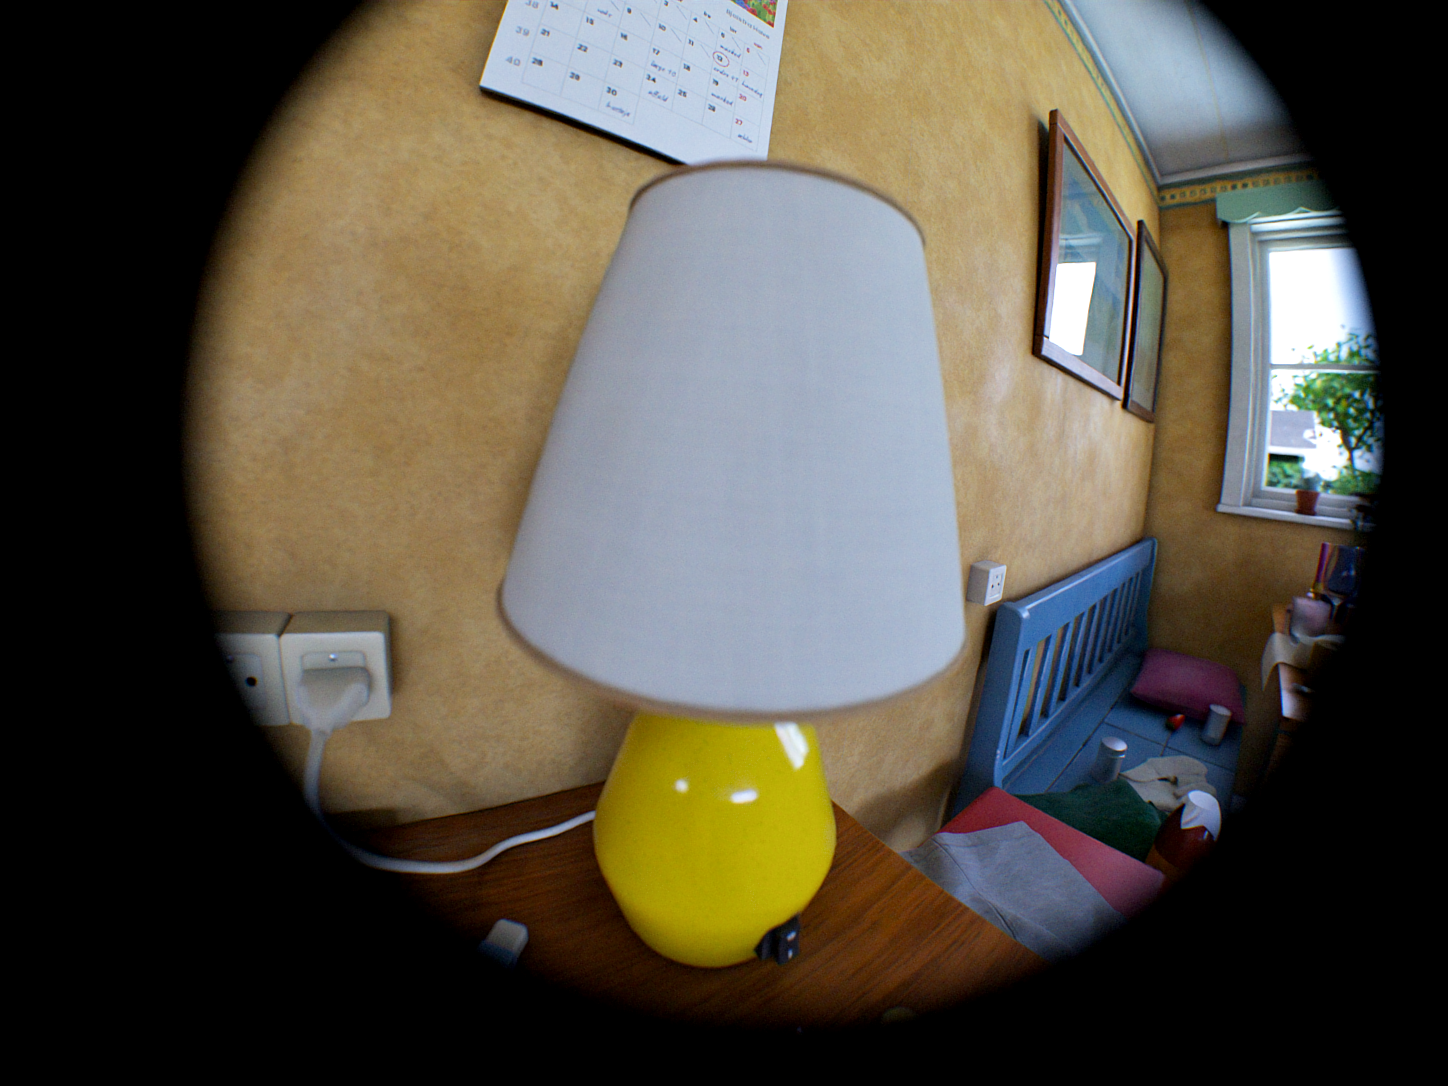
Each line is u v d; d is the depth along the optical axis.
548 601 0.139
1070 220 0.748
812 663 0.127
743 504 0.132
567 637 0.132
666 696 0.121
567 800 0.285
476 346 0.252
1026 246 0.678
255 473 0.183
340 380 0.208
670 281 0.152
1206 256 1.295
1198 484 1.297
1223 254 1.251
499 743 0.267
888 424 0.152
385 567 0.226
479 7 0.223
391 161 0.211
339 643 0.188
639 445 0.140
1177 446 1.360
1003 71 0.626
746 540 0.130
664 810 0.180
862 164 0.438
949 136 0.533
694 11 0.302
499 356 0.260
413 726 0.234
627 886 0.172
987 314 0.606
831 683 0.128
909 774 0.588
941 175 0.524
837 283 0.152
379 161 0.207
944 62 0.523
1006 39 0.636
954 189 0.543
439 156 0.226
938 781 0.648
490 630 0.264
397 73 0.203
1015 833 0.468
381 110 0.202
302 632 0.179
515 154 0.252
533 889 0.207
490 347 0.257
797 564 0.131
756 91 0.343
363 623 0.205
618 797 0.196
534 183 0.262
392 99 0.205
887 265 0.165
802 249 0.151
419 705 0.237
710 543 0.130
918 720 0.584
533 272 0.268
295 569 0.196
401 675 0.231
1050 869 0.407
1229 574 1.191
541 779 0.285
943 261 0.534
